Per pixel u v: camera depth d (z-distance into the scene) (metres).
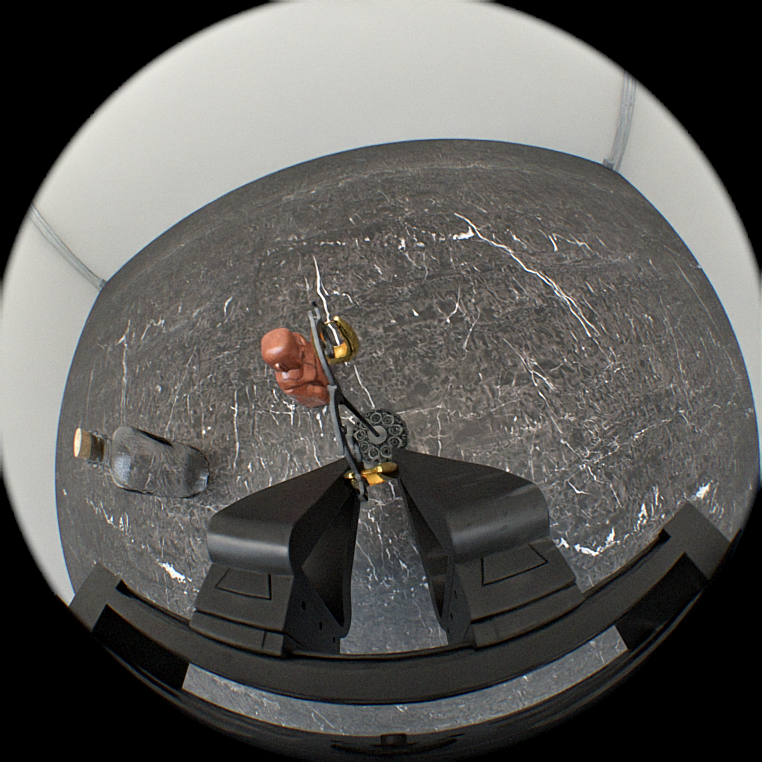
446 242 0.193
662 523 0.082
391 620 0.102
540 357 0.146
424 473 0.067
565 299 0.158
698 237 0.123
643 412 0.117
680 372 0.116
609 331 0.143
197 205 0.346
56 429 0.234
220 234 0.272
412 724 0.053
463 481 0.054
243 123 0.225
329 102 0.228
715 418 0.087
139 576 0.118
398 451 0.102
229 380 0.176
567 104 0.168
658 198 0.180
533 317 0.157
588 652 0.056
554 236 0.184
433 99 0.229
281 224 0.245
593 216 0.193
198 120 0.182
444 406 0.145
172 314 0.226
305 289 0.195
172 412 0.176
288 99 0.207
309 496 0.057
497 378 0.146
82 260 0.290
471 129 0.278
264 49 0.099
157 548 0.130
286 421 0.156
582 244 0.177
